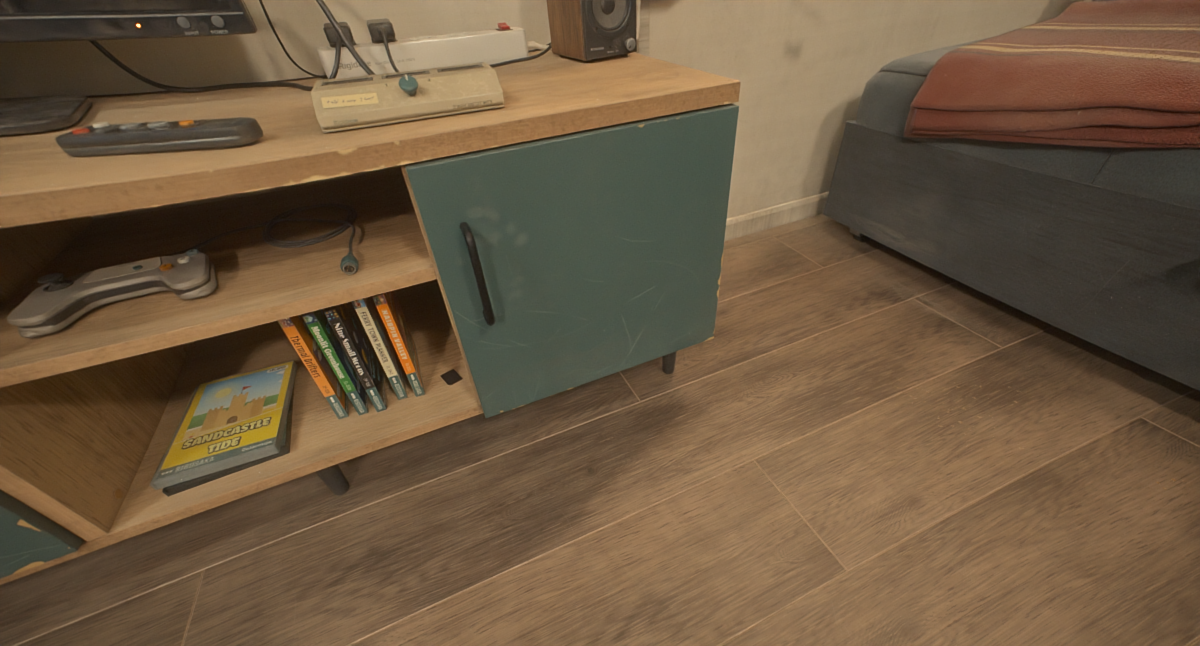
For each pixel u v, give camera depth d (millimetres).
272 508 738
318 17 732
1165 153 708
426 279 577
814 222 1381
